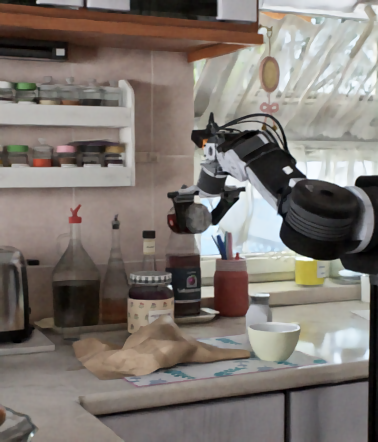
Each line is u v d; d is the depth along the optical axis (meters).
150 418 1.363
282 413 1.476
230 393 1.399
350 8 1.987
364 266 1.278
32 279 1.877
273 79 1.754
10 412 1.201
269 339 1.483
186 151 2.026
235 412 1.433
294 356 1.552
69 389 1.327
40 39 1.802
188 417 1.394
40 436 1.092
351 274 2.247
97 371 1.432
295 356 1.552
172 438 1.383
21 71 1.838
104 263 1.951
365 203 1.230
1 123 1.748
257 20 1.737
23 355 1.569
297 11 1.952
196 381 1.378
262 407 1.457
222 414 1.422
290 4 1.918
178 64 2.003
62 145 1.889
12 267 1.608
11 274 1.606
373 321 1.331
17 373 1.431
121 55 1.938
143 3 1.937
